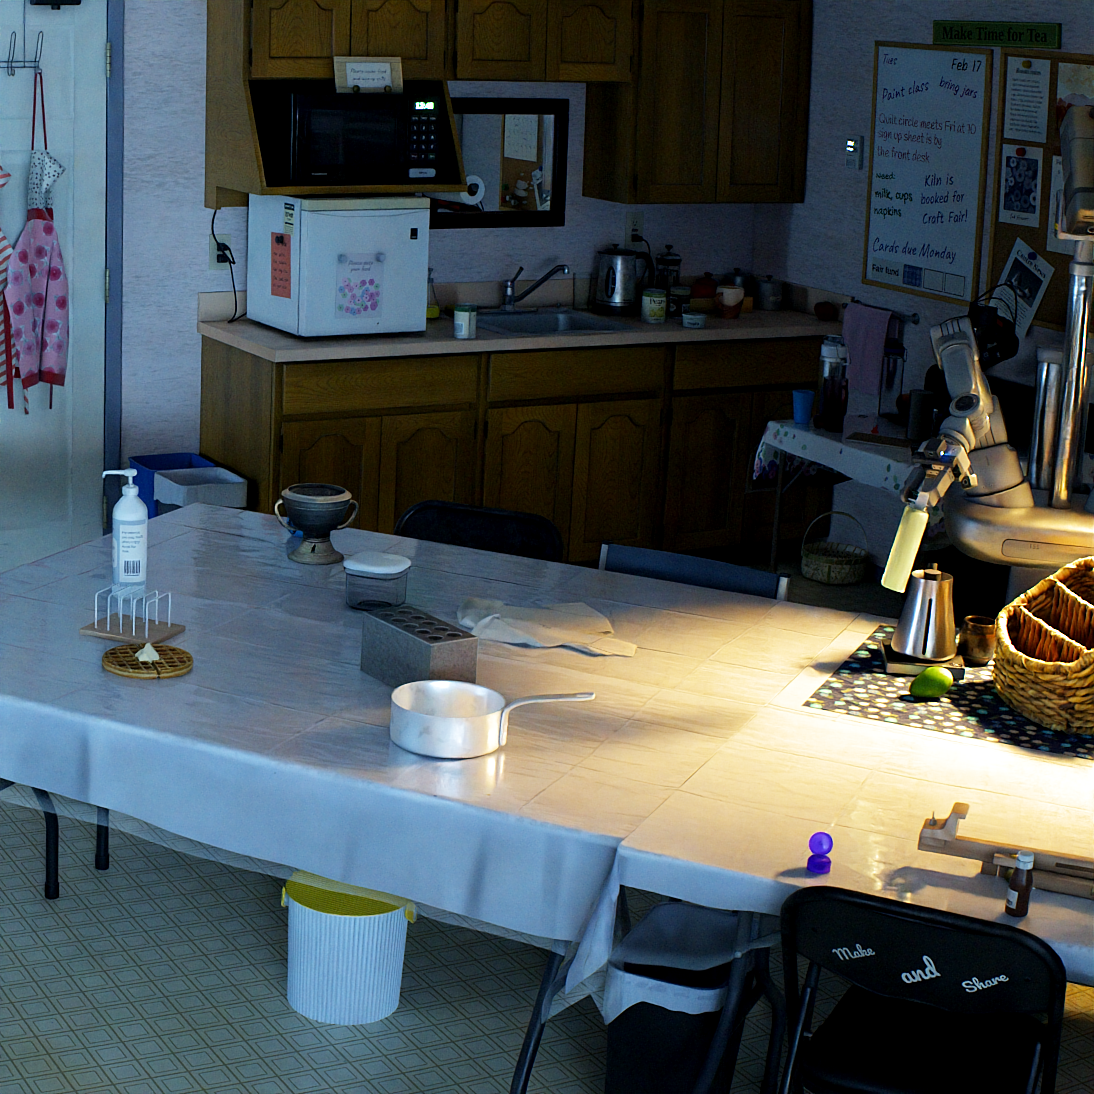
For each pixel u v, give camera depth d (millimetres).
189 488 6715
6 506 7073
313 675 3979
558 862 3245
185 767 3647
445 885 3374
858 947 2884
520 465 6982
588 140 7428
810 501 7421
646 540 7215
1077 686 3530
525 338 6837
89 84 6813
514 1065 3951
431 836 3376
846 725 3653
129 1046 4062
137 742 3702
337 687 3909
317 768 3498
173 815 3673
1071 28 6074
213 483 6989
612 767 3481
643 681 3921
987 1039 3019
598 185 7396
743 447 7262
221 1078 3932
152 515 7000
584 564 7263
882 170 7019
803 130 7409
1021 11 6280
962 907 2881
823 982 4239
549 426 6974
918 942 2796
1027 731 3595
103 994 4282
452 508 5124
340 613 4377
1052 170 6210
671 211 7651
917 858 3063
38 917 4652
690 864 3083
